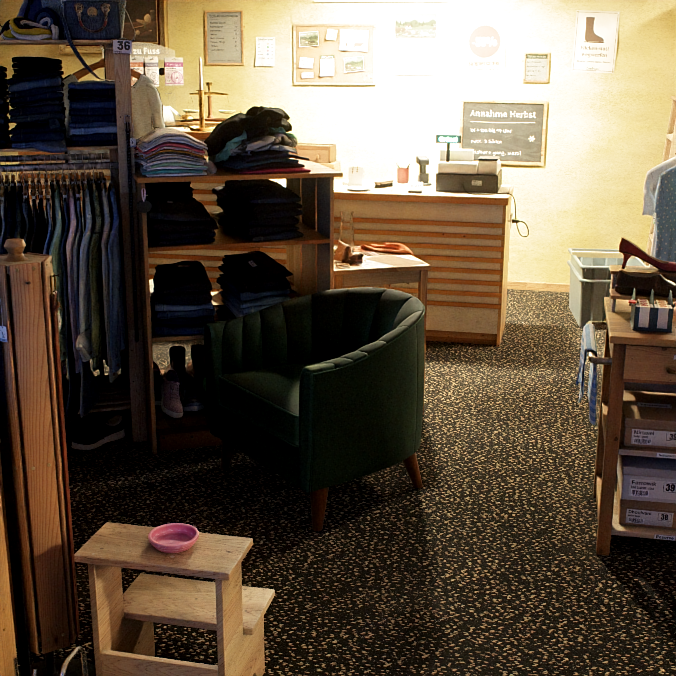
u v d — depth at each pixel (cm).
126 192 422.4
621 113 708.4
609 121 711.6
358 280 462.1
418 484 402.9
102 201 422.4
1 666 220.2
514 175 735.7
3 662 221.0
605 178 722.2
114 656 251.6
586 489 404.1
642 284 355.5
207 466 425.4
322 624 306.6
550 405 502.5
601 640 298.3
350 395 357.9
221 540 251.9
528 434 463.5
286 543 358.1
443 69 727.3
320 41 740.3
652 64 695.5
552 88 714.2
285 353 417.5
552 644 296.3
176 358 481.5
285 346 416.9
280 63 751.8
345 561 345.5
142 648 279.6
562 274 746.7
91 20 404.9
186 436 443.4
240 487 404.8
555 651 292.7
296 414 360.1
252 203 430.0
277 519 376.8
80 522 373.0
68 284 414.5
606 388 384.3
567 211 734.1
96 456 435.2
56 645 261.7
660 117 703.4
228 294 453.7
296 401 369.0
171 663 248.4
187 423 438.1
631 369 329.6
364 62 737.3
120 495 396.5
